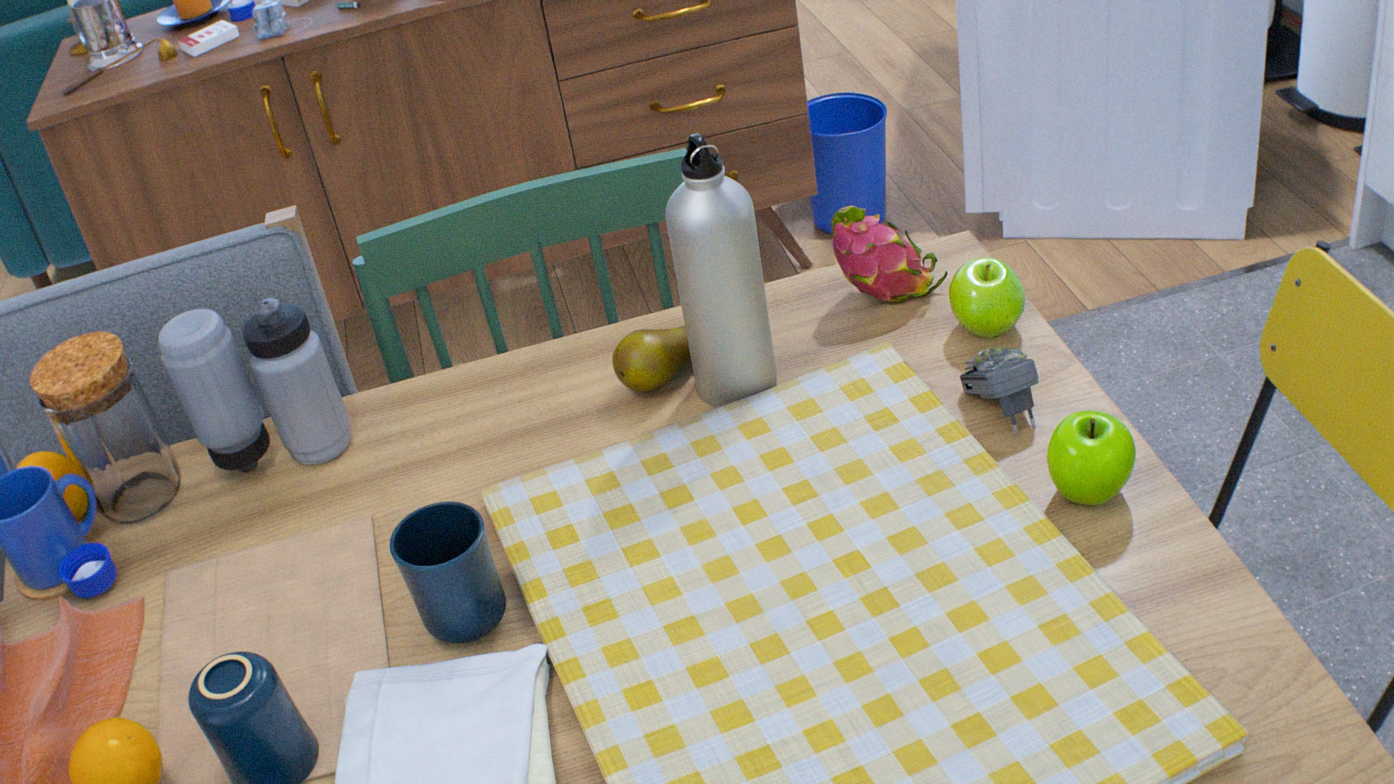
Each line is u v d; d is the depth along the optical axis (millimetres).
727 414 1288
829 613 1077
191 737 1062
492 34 2324
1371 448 1227
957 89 3425
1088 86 2585
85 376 1202
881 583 1094
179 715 1083
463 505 1096
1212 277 2639
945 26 3749
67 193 2266
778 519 1169
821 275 1478
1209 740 910
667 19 2394
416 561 1111
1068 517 1137
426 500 1270
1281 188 2869
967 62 2606
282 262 1412
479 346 2793
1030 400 1227
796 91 2546
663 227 2645
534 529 1192
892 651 1036
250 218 2398
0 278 3389
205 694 958
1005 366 1233
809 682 1025
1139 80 2554
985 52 2585
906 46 3671
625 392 1360
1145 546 1097
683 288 1248
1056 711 964
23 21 2780
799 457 1225
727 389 1300
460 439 1336
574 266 2988
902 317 1397
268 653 1130
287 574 1207
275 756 985
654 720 1010
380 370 2776
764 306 1273
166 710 1089
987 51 2582
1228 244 2724
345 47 2264
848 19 3869
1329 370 1282
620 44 2399
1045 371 1296
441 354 1522
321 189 2405
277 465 1344
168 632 1164
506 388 1393
